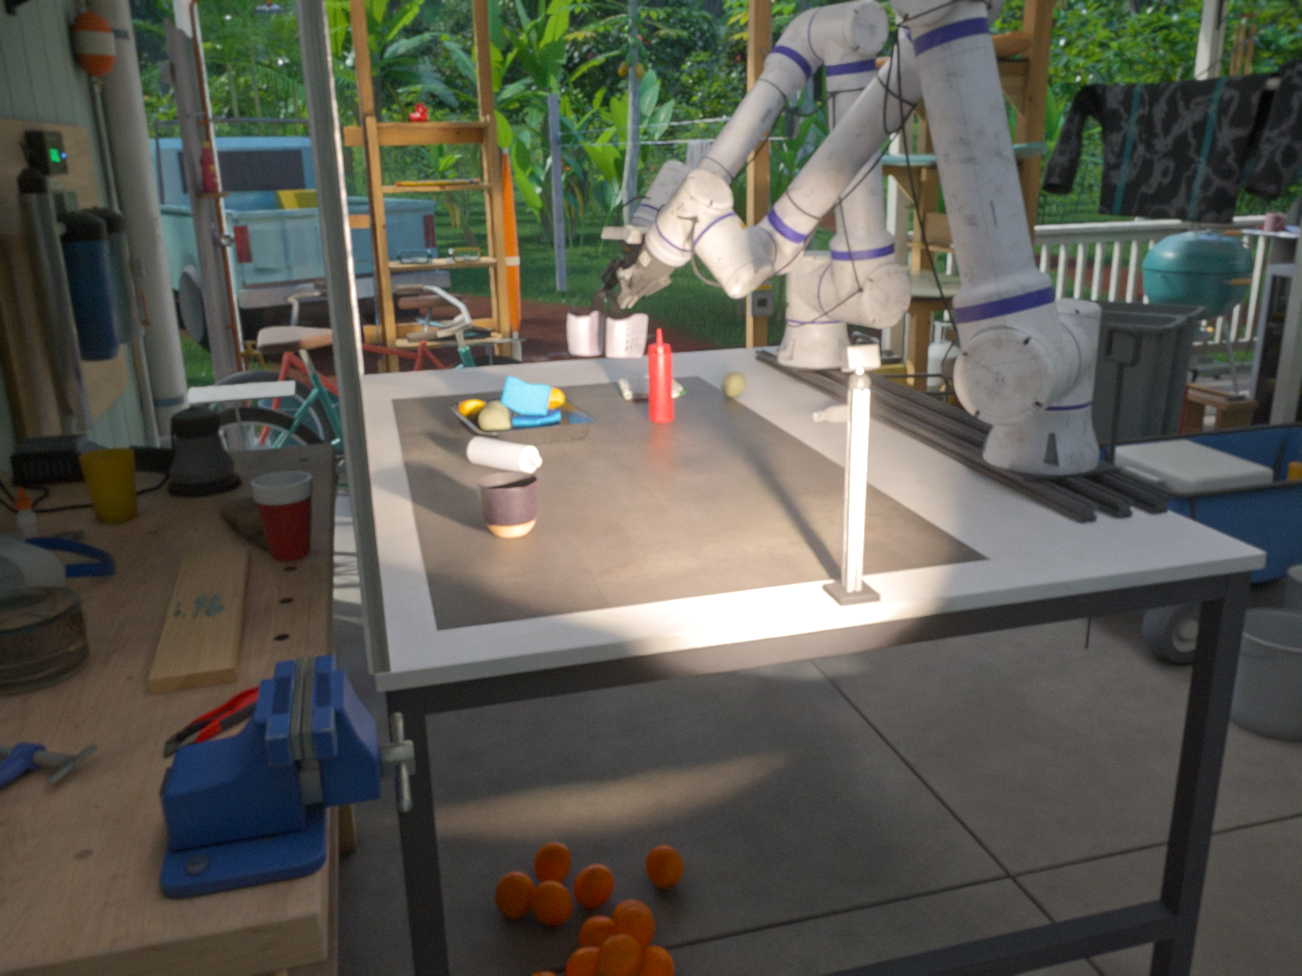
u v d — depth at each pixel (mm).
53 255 2259
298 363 4606
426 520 1850
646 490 1986
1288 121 2515
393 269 5444
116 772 1053
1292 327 3613
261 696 930
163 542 1678
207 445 1901
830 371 2836
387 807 2556
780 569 1604
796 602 1489
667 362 2438
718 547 1697
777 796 2567
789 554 1662
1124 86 3090
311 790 940
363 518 1253
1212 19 6464
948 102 1686
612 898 2230
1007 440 1943
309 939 859
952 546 1680
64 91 2911
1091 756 2704
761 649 1456
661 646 1403
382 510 1909
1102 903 2185
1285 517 3079
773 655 1464
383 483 2064
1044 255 6654
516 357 5938
